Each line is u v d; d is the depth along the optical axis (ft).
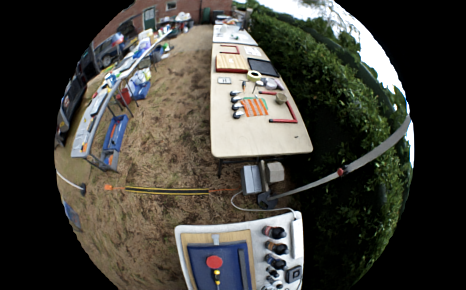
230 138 2.742
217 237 1.847
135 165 4.455
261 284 1.513
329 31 11.559
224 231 1.992
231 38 5.537
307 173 4.297
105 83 3.194
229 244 1.823
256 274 1.637
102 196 3.451
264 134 2.900
